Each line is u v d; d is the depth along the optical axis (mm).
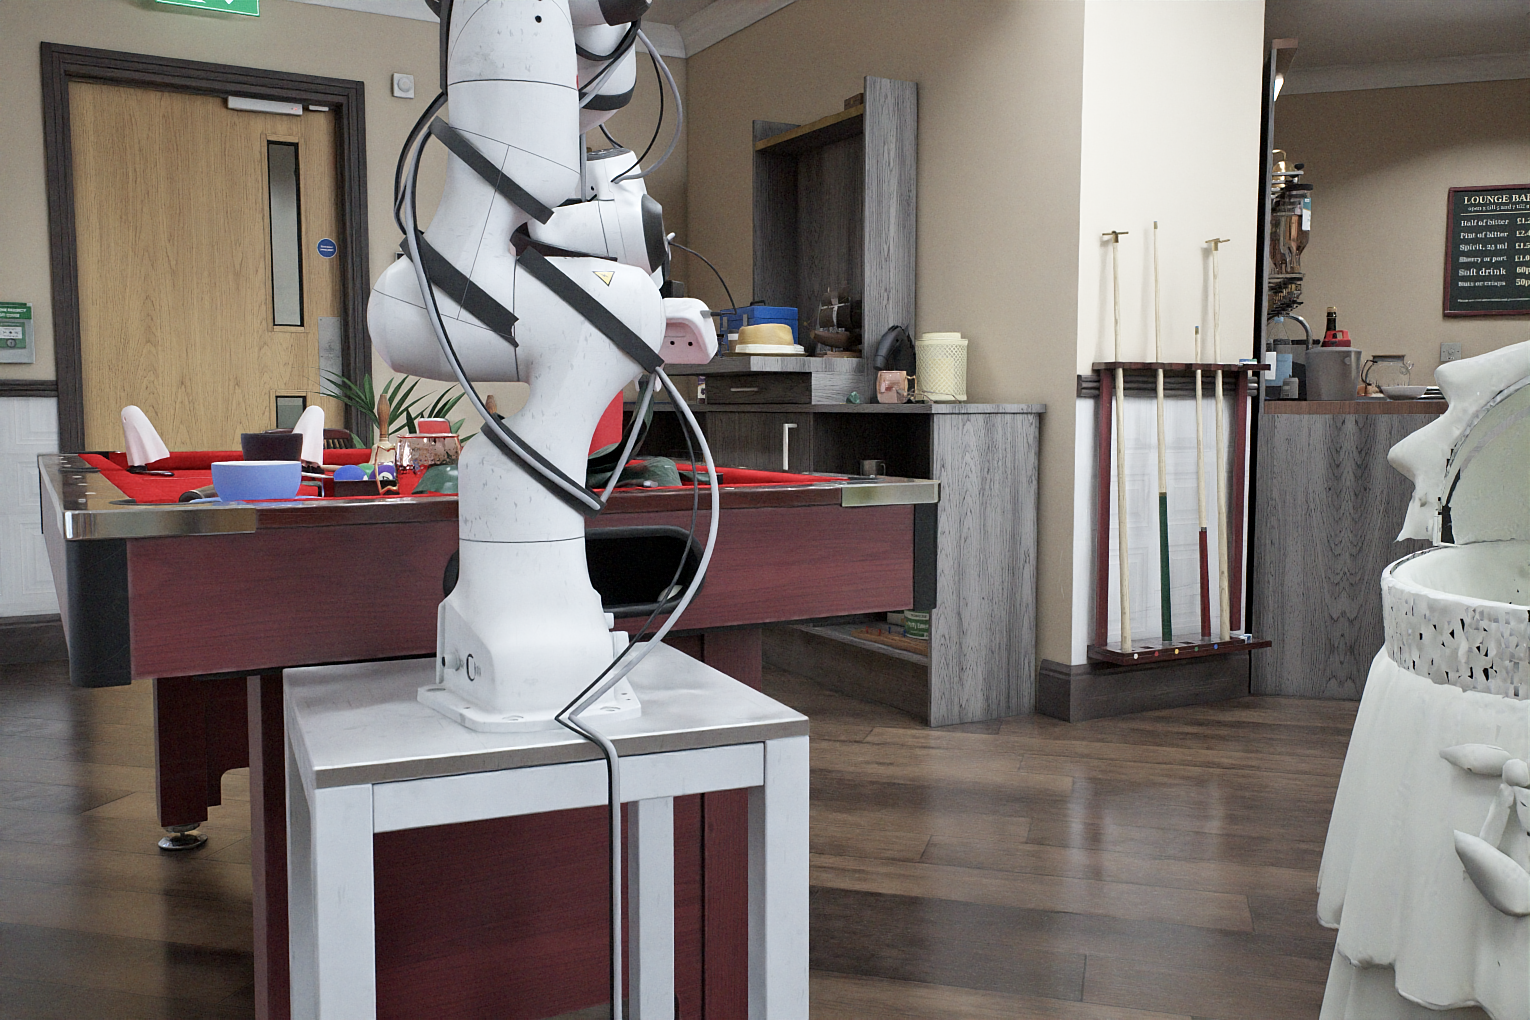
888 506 1667
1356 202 6444
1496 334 6325
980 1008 1991
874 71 4535
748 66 5304
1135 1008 1994
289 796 1277
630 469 1882
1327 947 2222
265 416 5143
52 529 1892
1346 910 1423
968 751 3459
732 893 1775
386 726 1069
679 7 5382
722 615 1562
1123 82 3730
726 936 1775
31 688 4251
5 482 4649
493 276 1122
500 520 1134
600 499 1180
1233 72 3934
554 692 1075
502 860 1622
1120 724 3755
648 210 1525
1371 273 6450
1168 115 3821
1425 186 6359
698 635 1732
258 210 5081
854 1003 2006
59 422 4715
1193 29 3845
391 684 1229
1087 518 3779
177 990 2061
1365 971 1433
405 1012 1577
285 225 6871
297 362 5186
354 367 5190
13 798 3068
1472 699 1318
